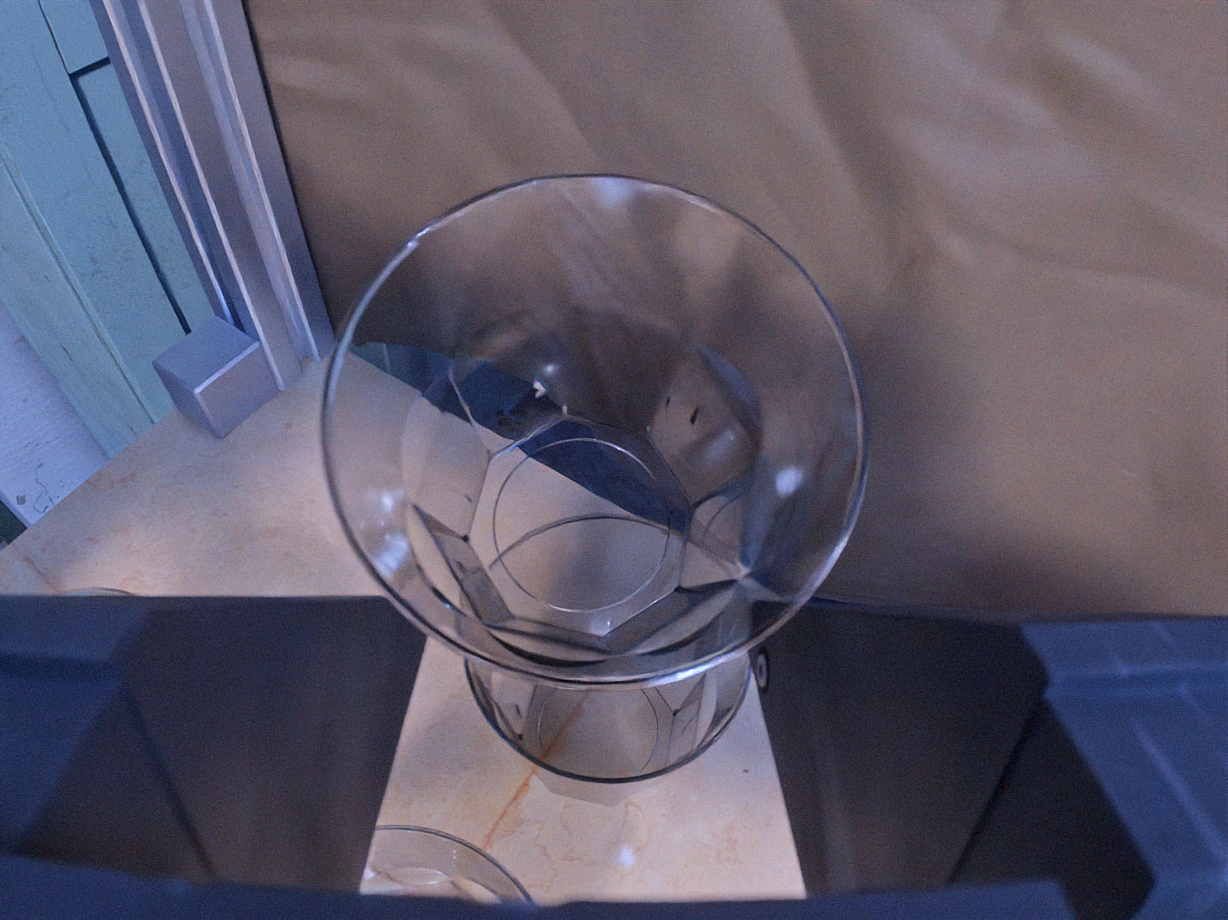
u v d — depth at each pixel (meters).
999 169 0.169
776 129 0.202
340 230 0.342
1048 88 0.152
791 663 0.112
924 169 0.179
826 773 0.093
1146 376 0.200
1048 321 0.196
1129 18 0.136
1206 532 0.208
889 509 0.271
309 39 0.271
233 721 0.062
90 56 0.527
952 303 0.199
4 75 0.478
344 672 0.092
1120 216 0.168
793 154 0.203
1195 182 0.158
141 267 0.659
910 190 0.185
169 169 0.291
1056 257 0.180
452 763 0.275
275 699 0.071
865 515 0.276
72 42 0.510
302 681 0.078
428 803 0.265
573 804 0.269
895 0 0.160
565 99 0.257
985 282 0.191
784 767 0.113
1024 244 0.180
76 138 0.550
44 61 0.499
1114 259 0.177
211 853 0.057
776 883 0.256
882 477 0.258
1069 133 0.157
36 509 1.028
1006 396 0.219
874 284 0.208
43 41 0.491
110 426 0.924
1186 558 0.217
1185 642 0.050
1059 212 0.171
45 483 1.024
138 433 0.846
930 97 0.168
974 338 0.205
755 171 0.215
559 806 0.268
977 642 0.058
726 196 0.228
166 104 0.257
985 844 0.055
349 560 0.323
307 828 0.078
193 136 0.268
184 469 0.346
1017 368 0.210
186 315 0.739
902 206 0.189
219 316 0.360
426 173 0.308
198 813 0.055
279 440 0.360
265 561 0.320
